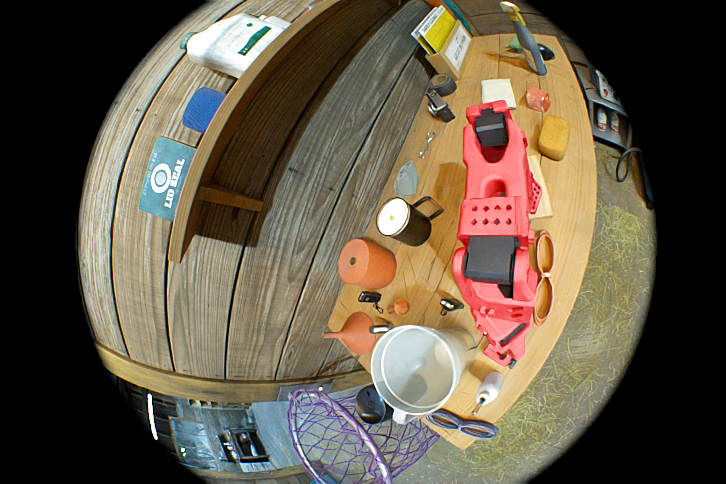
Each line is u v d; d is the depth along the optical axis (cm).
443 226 44.3
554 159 26.0
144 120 16.2
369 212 62.2
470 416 25.8
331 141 47.6
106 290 15.9
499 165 12.7
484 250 11.4
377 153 57.0
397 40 44.9
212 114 20.6
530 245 29.1
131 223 21.5
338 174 52.0
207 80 23.0
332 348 71.2
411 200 53.1
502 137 14.2
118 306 19.2
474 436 21.3
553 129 23.5
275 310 52.3
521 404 61.9
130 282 22.7
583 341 49.5
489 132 14.6
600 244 54.2
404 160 58.7
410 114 59.4
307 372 67.3
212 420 274.6
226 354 46.7
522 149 11.5
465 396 28.7
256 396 52.6
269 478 84.0
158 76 12.8
